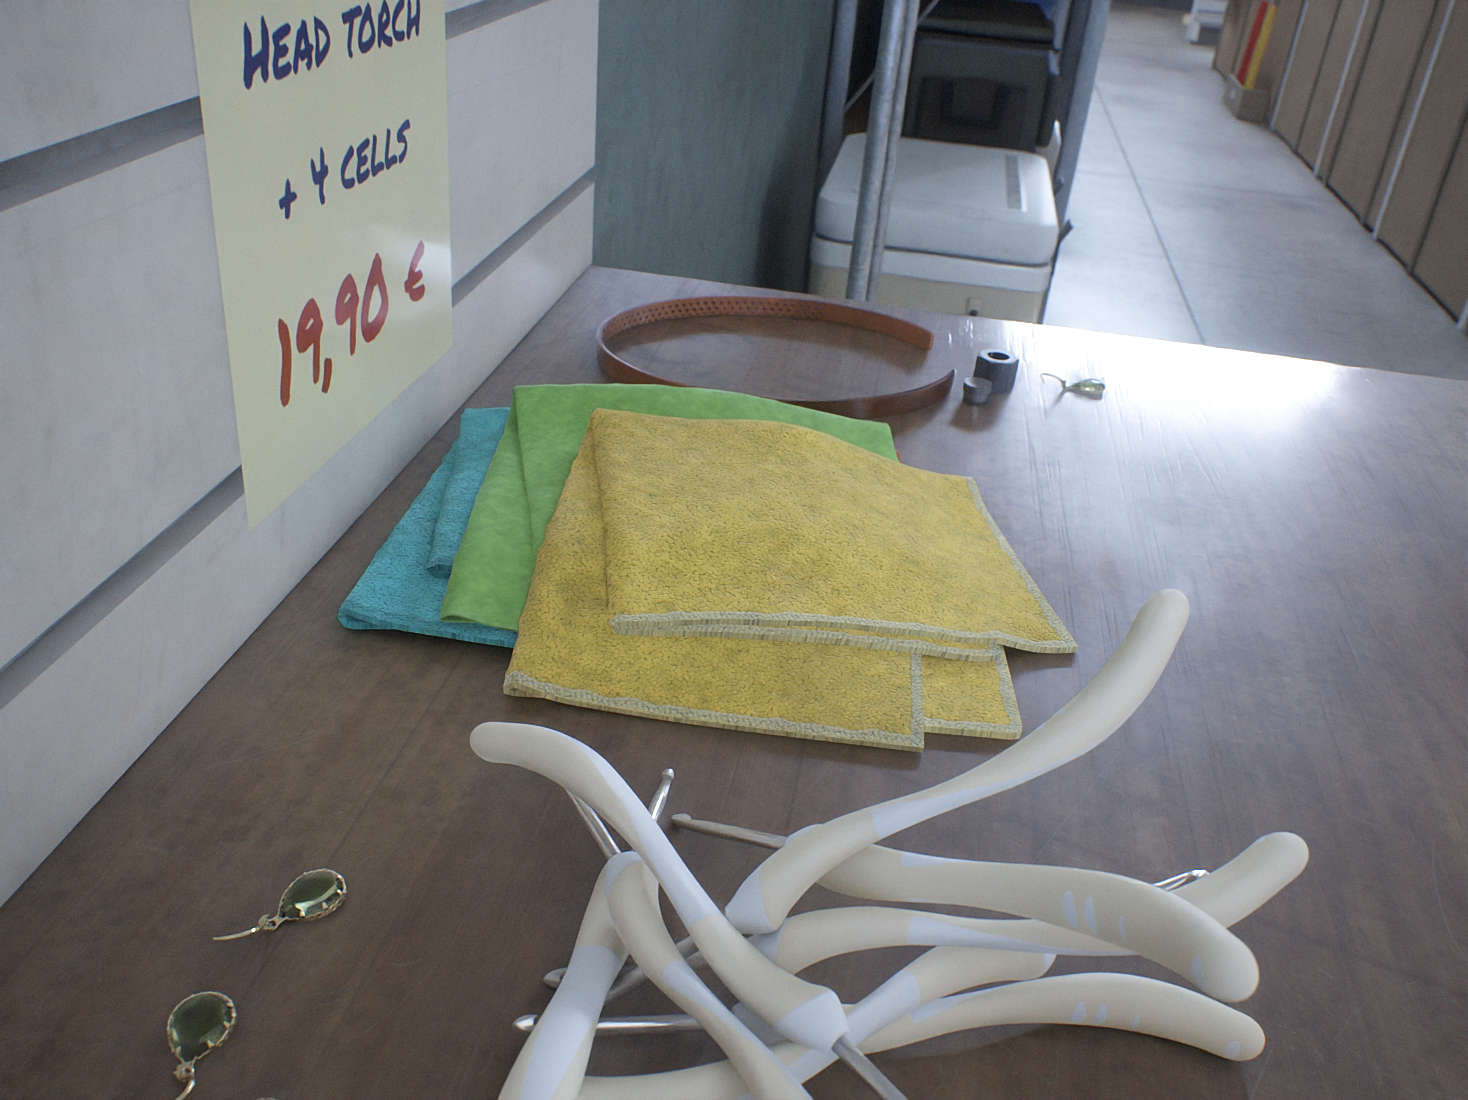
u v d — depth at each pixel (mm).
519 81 550
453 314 515
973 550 456
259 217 351
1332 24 5407
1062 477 527
